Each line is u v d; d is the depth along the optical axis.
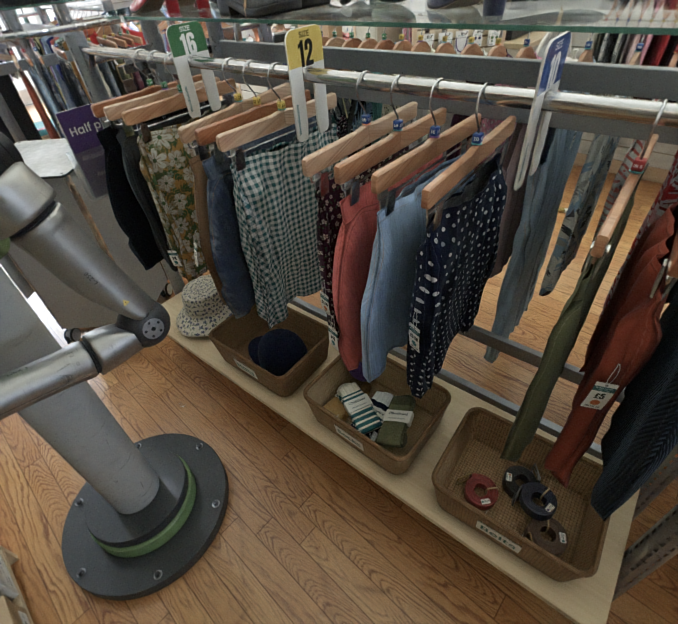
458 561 1.246
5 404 0.634
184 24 0.900
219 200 0.873
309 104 0.900
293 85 0.748
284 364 1.339
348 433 1.126
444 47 1.290
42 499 1.488
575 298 0.501
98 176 1.481
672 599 1.139
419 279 0.672
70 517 1.385
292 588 1.224
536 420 0.661
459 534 0.994
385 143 0.687
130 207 1.175
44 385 0.667
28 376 0.657
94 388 1.868
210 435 1.641
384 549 1.286
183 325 1.596
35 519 1.435
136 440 1.647
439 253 0.620
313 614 1.172
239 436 1.628
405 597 1.187
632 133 0.701
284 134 0.883
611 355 0.527
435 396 1.199
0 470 1.588
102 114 1.039
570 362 1.789
